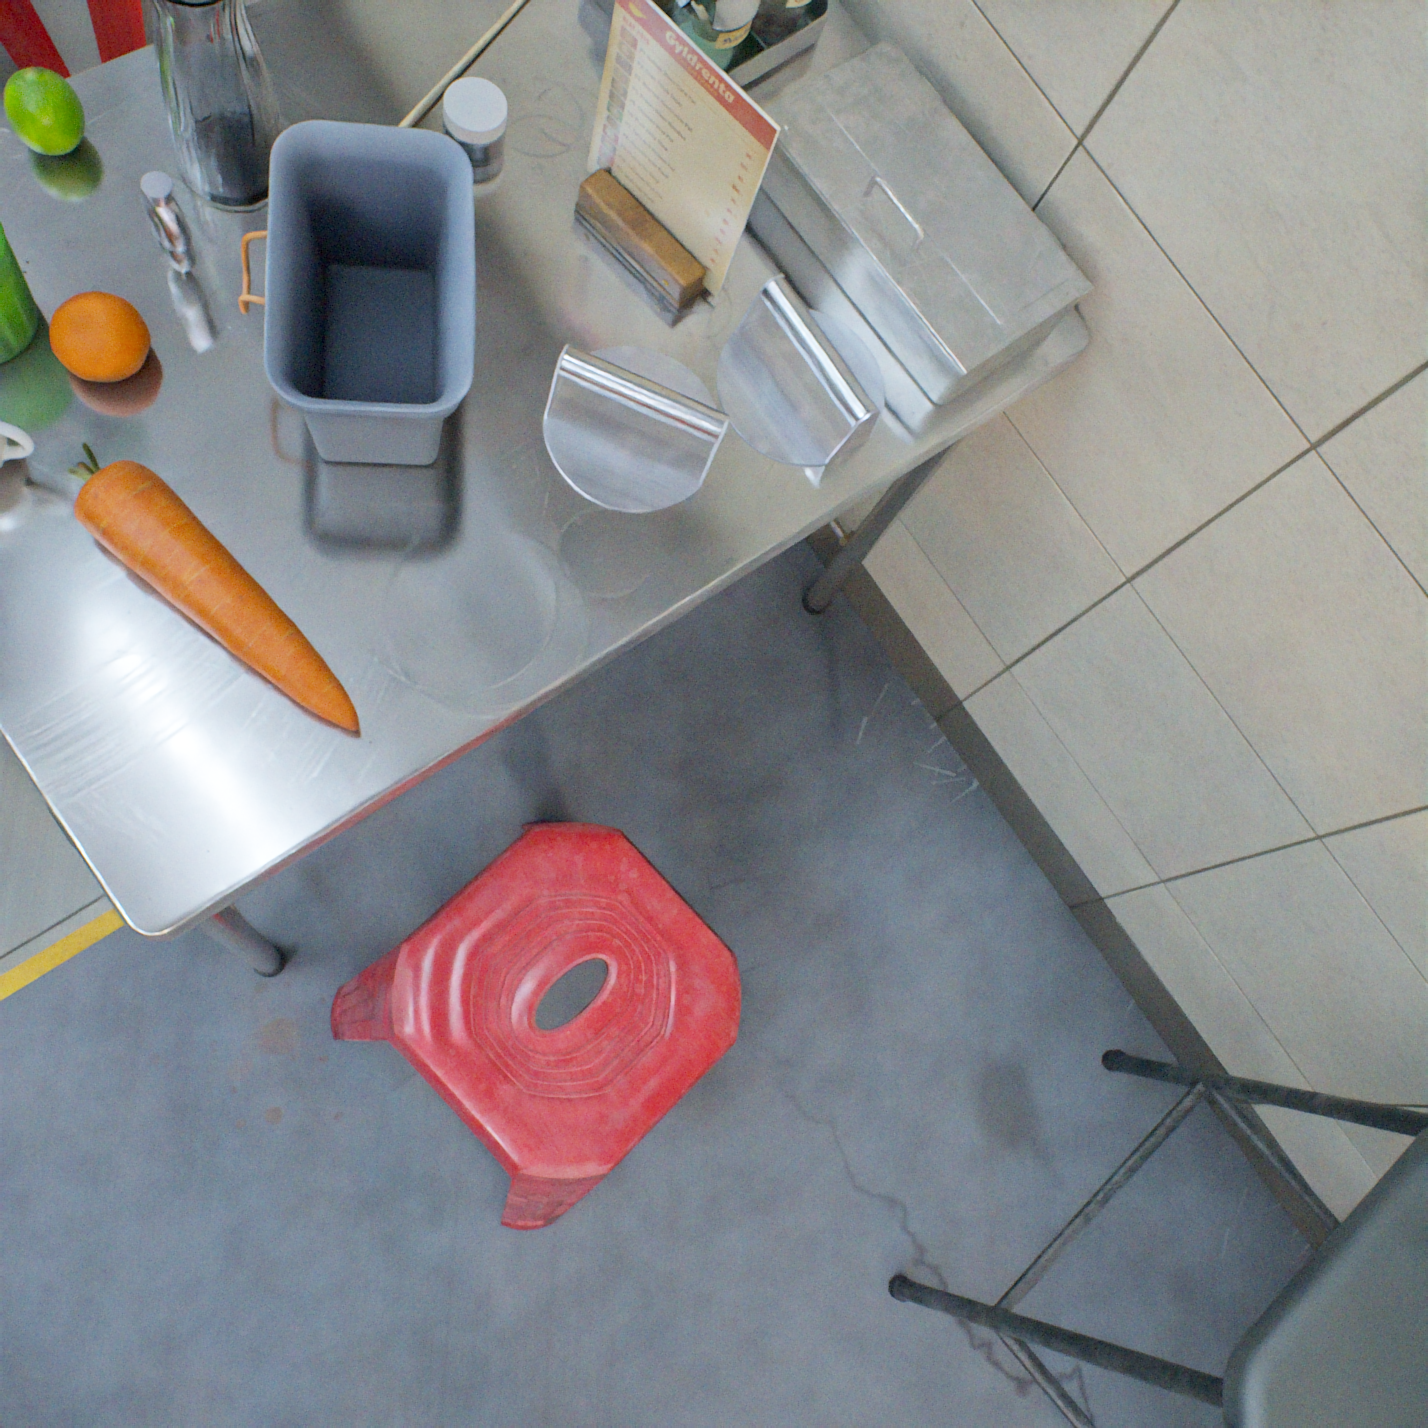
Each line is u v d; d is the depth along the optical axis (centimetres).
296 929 166.4
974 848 186.9
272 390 104.3
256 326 105.4
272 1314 155.6
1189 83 100.5
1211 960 163.8
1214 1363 175.9
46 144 102.4
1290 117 95.3
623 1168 167.2
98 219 104.9
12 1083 156.1
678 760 181.5
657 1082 126.6
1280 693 128.0
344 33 113.3
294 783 97.4
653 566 107.1
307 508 102.6
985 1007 181.6
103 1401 150.3
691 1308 164.8
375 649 101.0
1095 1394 171.9
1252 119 97.8
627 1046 127.1
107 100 107.5
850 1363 166.9
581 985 171.6
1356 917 136.8
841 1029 176.9
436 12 115.6
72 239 104.1
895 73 115.3
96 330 97.3
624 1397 160.8
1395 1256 111.6
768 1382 164.5
